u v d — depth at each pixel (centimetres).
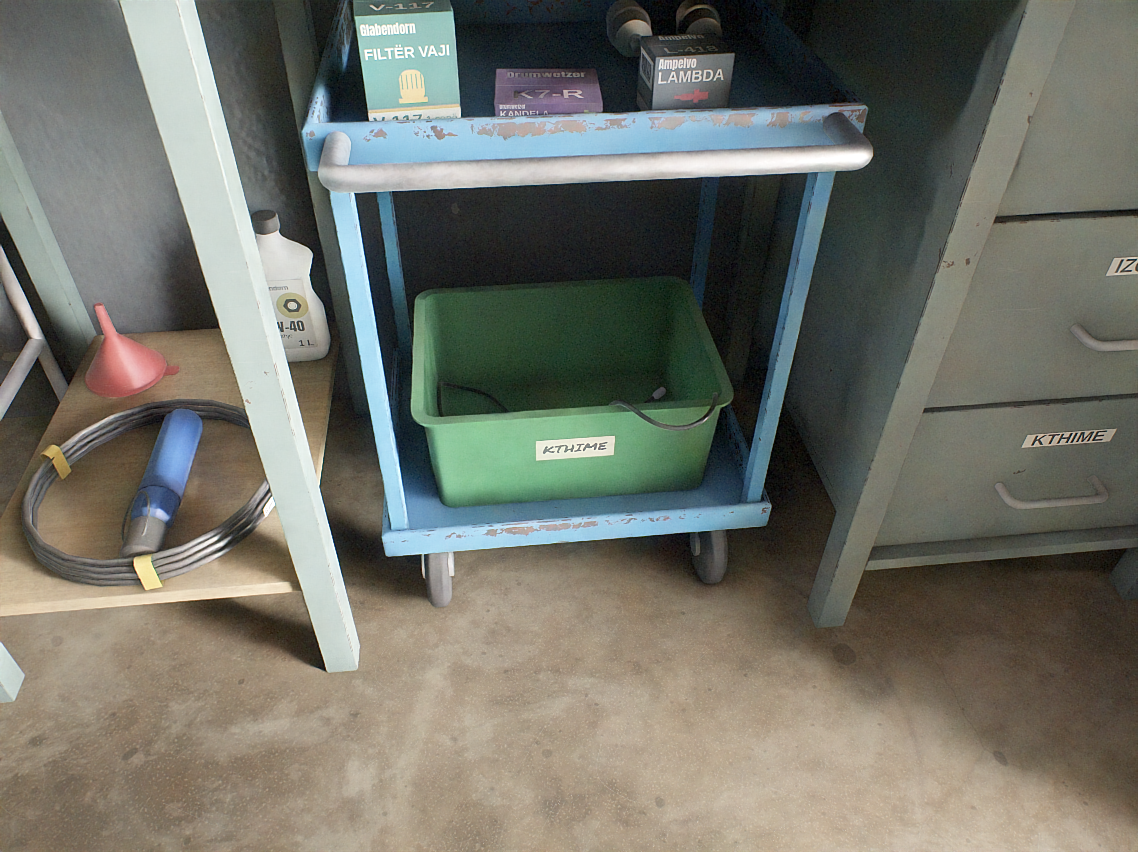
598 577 124.3
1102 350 86.5
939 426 96.6
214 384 128.8
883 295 99.9
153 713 107.8
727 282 147.8
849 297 109.1
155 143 121.7
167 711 108.1
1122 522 112.1
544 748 104.6
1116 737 106.0
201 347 135.8
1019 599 121.7
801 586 123.3
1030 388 94.2
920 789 101.0
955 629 117.9
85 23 110.7
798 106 76.3
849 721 107.5
